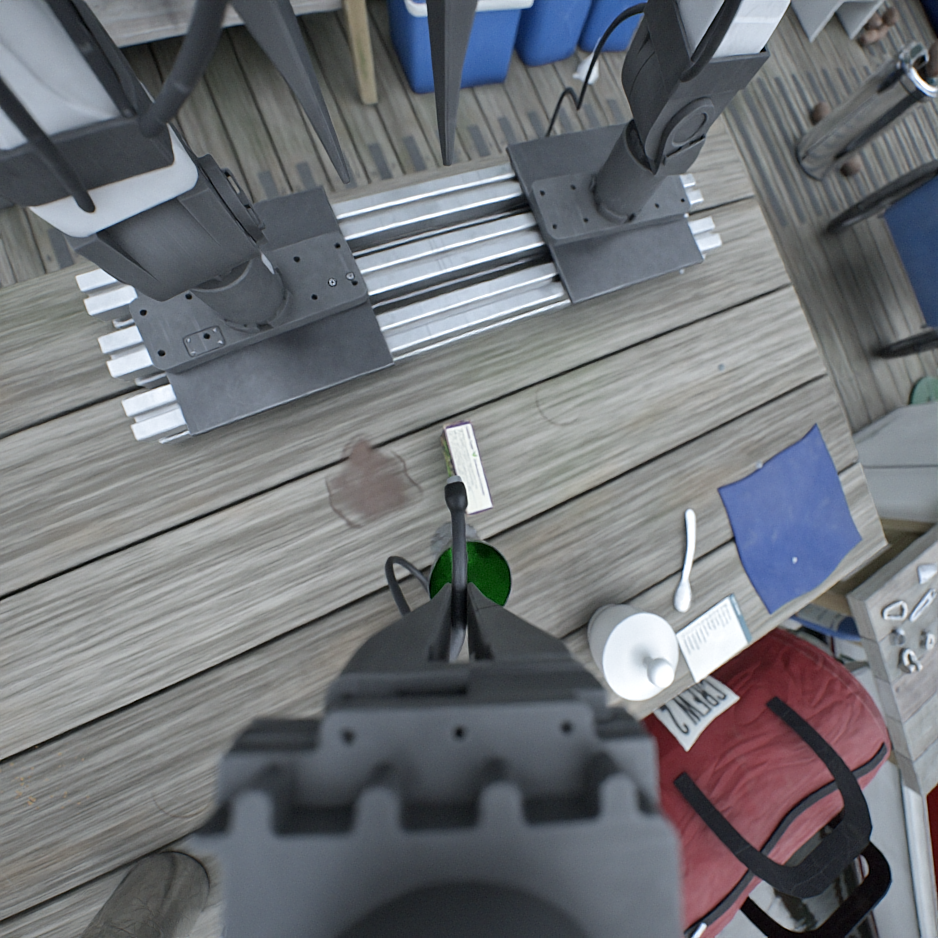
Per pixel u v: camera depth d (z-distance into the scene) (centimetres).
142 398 26.0
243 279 21.2
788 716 47.8
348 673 6.4
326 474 31.9
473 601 11.7
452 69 11.0
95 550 28.1
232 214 16.6
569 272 32.6
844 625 93.6
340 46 110.8
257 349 27.2
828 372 140.9
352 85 110.7
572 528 36.0
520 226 32.6
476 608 10.8
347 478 32.2
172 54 100.8
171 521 29.3
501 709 5.3
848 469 43.8
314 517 31.5
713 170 42.5
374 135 111.0
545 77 124.4
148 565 28.8
